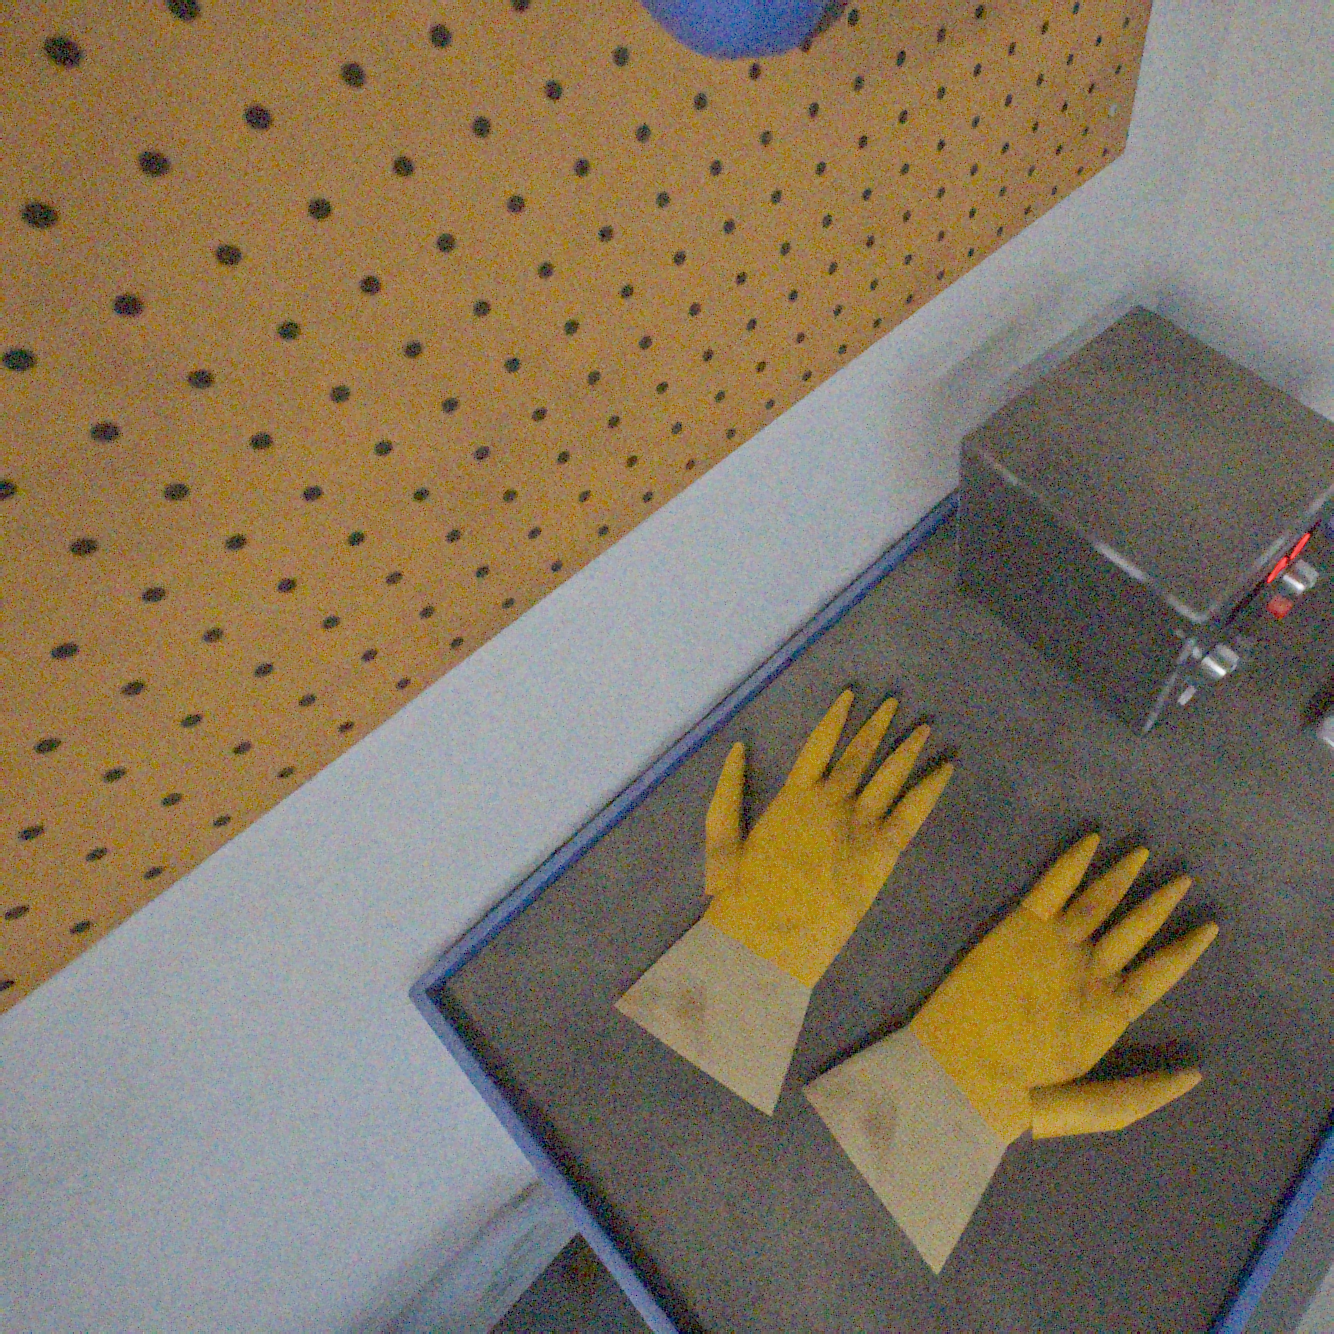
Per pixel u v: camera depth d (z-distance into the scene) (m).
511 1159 0.837
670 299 0.351
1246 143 0.673
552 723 0.491
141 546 0.254
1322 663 0.628
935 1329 0.436
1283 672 0.625
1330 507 0.528
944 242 0.473
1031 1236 0.455
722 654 0.591
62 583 0.244
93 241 0.207
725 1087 0.493
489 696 0.438
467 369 0.301
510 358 0.311
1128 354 0.556
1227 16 0.614
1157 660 0.507
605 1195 0.467
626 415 0.369
